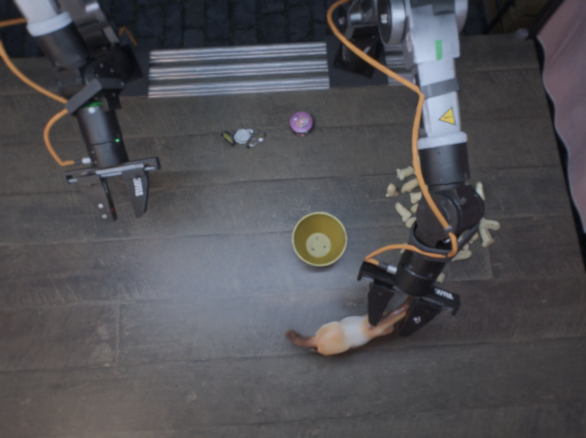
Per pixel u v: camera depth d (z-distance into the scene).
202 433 0.717
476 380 0.737
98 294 0.775
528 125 0.859
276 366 0.743
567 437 0.715
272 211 0.814
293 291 0.776
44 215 0.812
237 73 0.880
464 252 0.773
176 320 0.763
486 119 0.863
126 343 0.753
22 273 0.784
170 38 1.868
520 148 0.847
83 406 0.727
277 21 1.890
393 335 0.756
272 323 0.762
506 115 0.865
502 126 0.859
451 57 0.467
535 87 0.881
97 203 0.655
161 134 0.855
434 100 0.472
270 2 1.913
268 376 0.739
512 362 0.745
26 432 0.717
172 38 1.868
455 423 0.720
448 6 0.468
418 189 0.825
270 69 0.869
